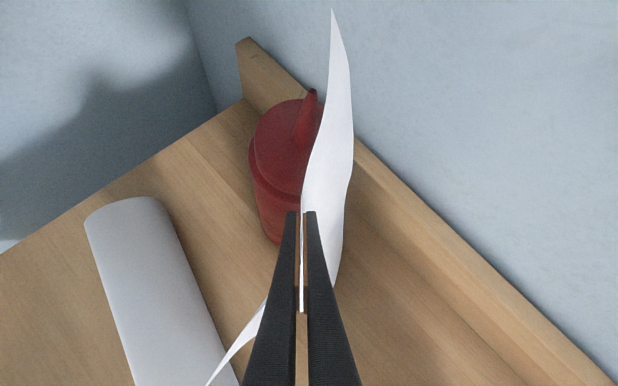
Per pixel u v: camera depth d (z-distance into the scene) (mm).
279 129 126
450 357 267
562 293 201
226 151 310
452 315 280
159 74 418
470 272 216
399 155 237
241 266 271
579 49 111
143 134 485
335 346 54
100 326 239
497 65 137
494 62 137
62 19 286
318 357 53
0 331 229
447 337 273
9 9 253
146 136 494
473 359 269
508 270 228
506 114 149
